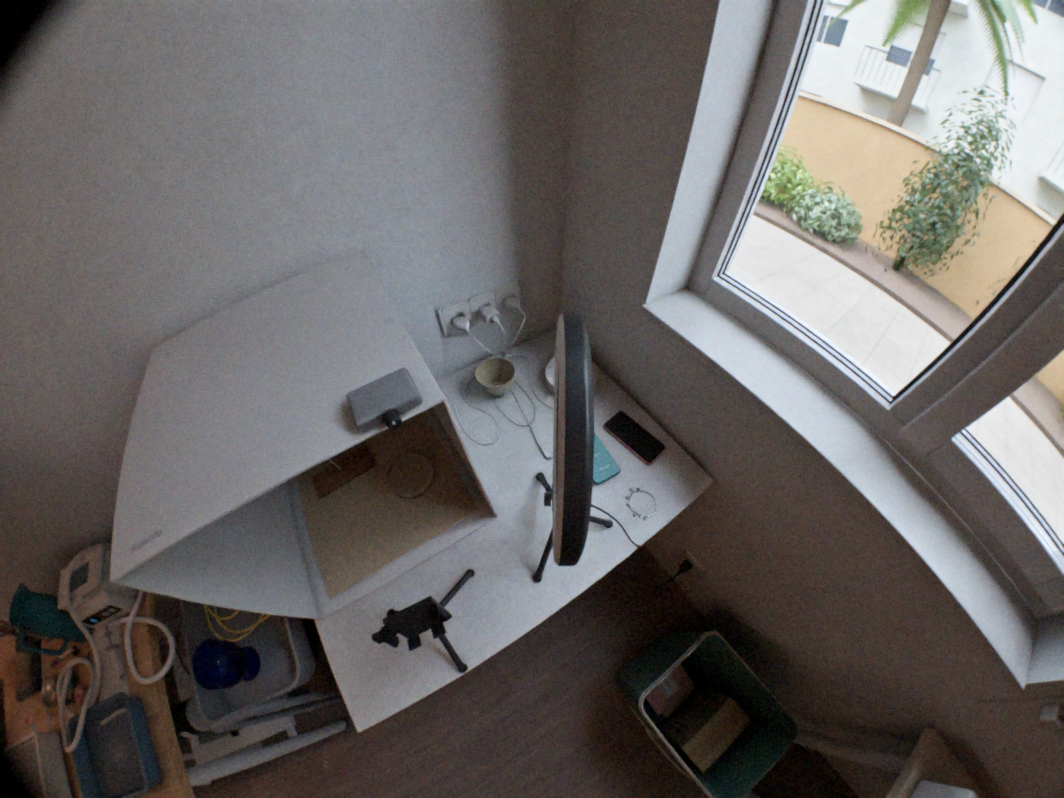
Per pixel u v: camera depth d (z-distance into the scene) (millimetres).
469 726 893
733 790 536
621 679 885
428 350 763
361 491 630
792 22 258
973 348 287
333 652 452
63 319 223
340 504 609
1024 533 255
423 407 291
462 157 493
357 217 465
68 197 157
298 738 613
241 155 295
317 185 391
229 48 193
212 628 506
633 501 653
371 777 742
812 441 451
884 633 433
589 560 581
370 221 483
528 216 660
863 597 460
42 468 265
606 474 671
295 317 371
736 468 636
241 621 534
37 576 294
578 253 745
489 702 948
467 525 607
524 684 992
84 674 273
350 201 440
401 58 326
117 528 186
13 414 194
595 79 443
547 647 1072
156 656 372
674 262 596
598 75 434
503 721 912
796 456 497
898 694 421
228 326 363
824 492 472
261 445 257
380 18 269
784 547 603
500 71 411
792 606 645
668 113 388
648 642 1087
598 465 683
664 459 715
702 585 988
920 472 412
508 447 720
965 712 279
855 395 476
